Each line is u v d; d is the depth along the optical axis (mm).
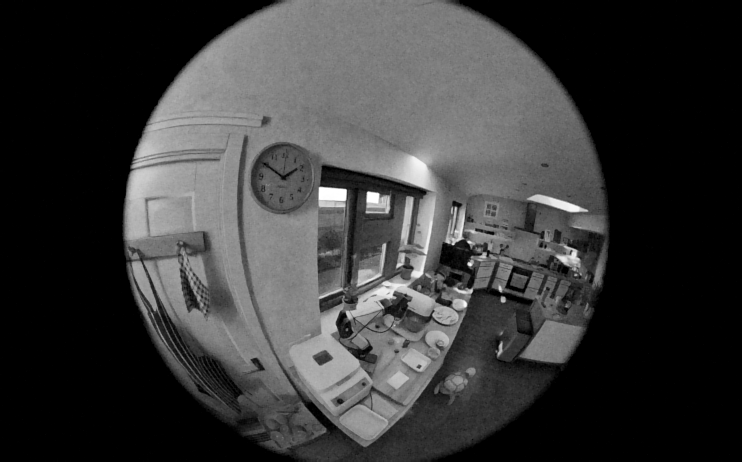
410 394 483
